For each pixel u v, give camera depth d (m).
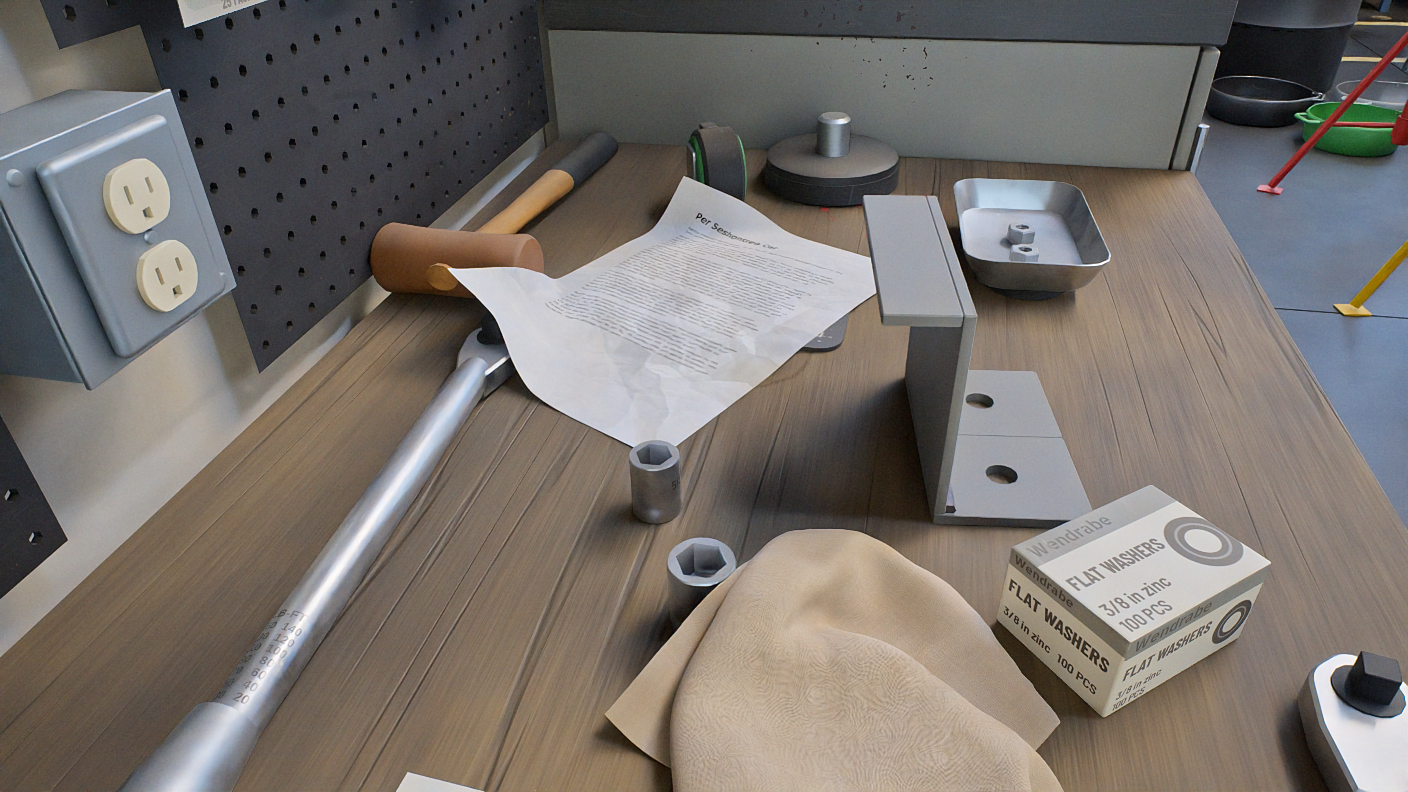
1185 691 0.380
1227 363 0.586
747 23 0.885
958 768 0.335
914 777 0.335
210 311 0.555
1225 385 0.566
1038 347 0.609
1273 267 2.674
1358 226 2.893
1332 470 0.495
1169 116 0.849
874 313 0.653
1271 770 0.349
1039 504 0.470
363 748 0.367
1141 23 0.811
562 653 0.405
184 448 0.545
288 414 0.566
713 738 0.344
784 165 0.820
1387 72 4.300
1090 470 0.501
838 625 0.404
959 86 0.876
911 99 0.892
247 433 0.550
